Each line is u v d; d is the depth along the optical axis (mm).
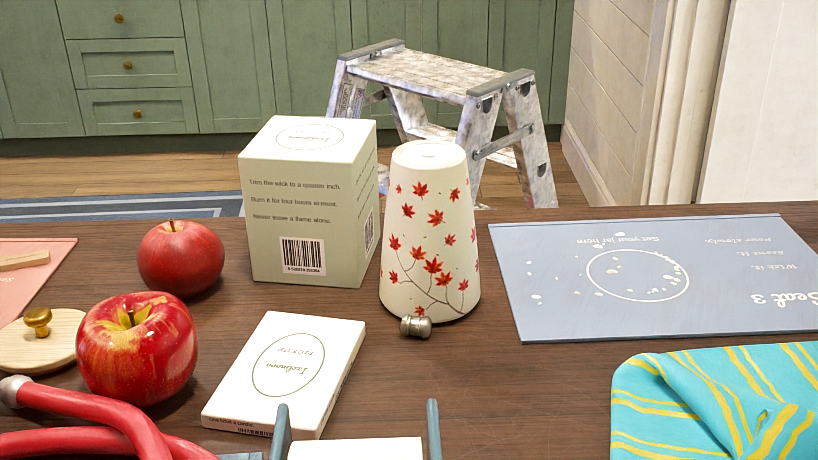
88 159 3328
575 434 556
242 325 677
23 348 627
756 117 2101
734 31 1994
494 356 634
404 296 661
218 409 564
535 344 647
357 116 1964
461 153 636
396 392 598
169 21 3066
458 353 638
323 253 710
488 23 3113
